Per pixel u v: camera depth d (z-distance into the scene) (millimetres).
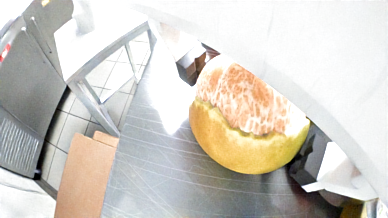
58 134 933
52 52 723
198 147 105
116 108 1097
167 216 83
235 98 53
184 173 96
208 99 63
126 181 90
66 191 307
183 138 107
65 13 767
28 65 541
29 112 603
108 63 1295
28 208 310
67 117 1010
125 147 100
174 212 85
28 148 594
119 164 94
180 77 91
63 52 384
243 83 52
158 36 73
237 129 52
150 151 101
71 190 313
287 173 100
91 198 317
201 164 100
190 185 93
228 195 92
